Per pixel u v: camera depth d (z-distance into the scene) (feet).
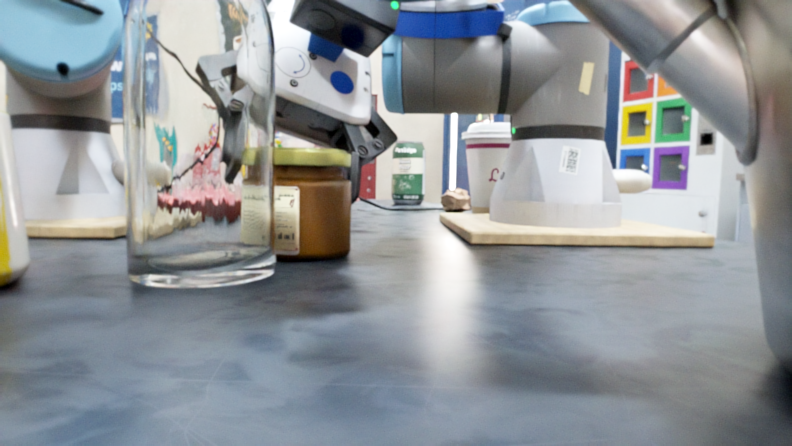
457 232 1.537
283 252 0.991
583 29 1.465
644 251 1.261
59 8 1.091
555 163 1.487
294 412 0.369
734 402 0.393
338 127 1.330
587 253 1.209
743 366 0.472
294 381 0.425
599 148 1.523
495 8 1.518
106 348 0.490
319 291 0.760
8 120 0.742
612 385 0.427
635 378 0.442
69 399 0.376
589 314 0.655
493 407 0.383
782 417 0.366
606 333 0.574
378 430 0.345
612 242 1.333
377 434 0.339
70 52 1.112
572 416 0.369
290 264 0.984
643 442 0.332
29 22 1.064
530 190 1.547
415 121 15.167
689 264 1.070
